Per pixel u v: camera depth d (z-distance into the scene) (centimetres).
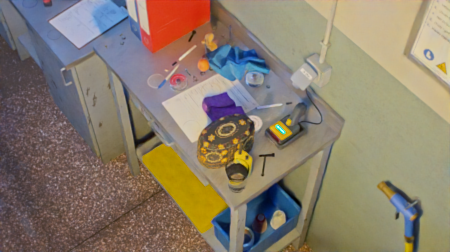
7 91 374.1
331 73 219.8
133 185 340.7
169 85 246.0
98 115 312.3
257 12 239.1
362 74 205.2
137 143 354.1
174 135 233.8
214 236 304.1
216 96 242.0
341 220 275.6
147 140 356.2
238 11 250.9
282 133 228.0
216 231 296.6
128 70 250.2
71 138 356.7
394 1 174.9
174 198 312.9
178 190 312.0
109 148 339.4
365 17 188.7
